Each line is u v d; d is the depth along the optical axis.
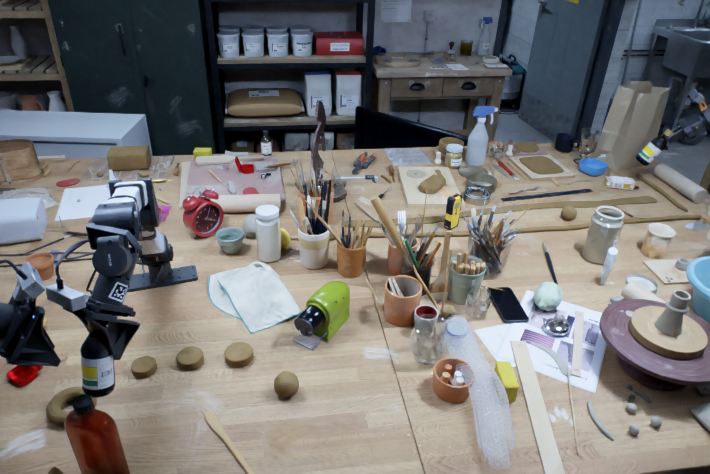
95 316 0.963
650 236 1.758
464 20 3.837
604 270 1.609
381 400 1.244
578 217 2.001
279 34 3.347
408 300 1.409
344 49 3.455
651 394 1.282
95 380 1.017
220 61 3.308
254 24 3.646
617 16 3.979
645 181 2.263
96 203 1.985
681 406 1.254
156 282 1.561
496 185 2.165
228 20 3.609
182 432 1.155
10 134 2.613
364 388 1.273
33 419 1.172
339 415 1.205
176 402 1.222
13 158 2.052
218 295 1.550
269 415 1.199
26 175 2.105
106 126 2.737
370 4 3.262
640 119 2.250
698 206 2.103
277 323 1.454
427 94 3.587
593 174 2.285
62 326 1.424
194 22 3.124
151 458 1.100
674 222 1.990
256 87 3.865
